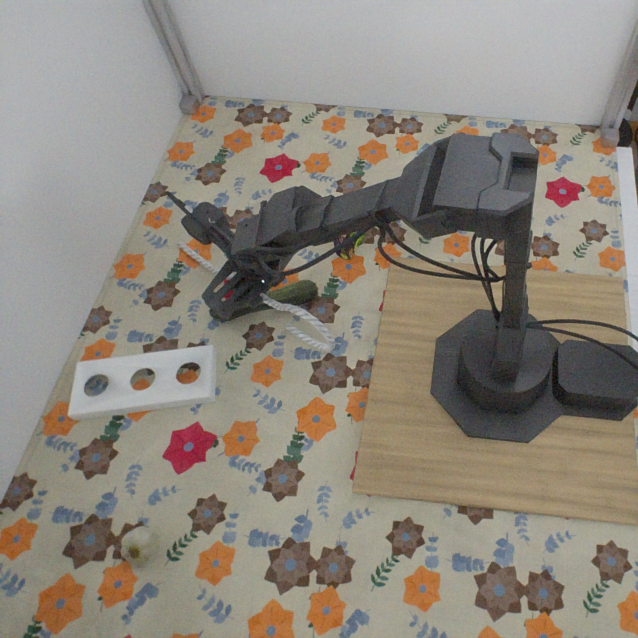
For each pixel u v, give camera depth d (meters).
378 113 1.207
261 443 0.848
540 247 1.031
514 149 0.533
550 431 0.845
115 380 0.874
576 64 1.072
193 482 0.819
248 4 1.040
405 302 0.957
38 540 0.779
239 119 1.197
